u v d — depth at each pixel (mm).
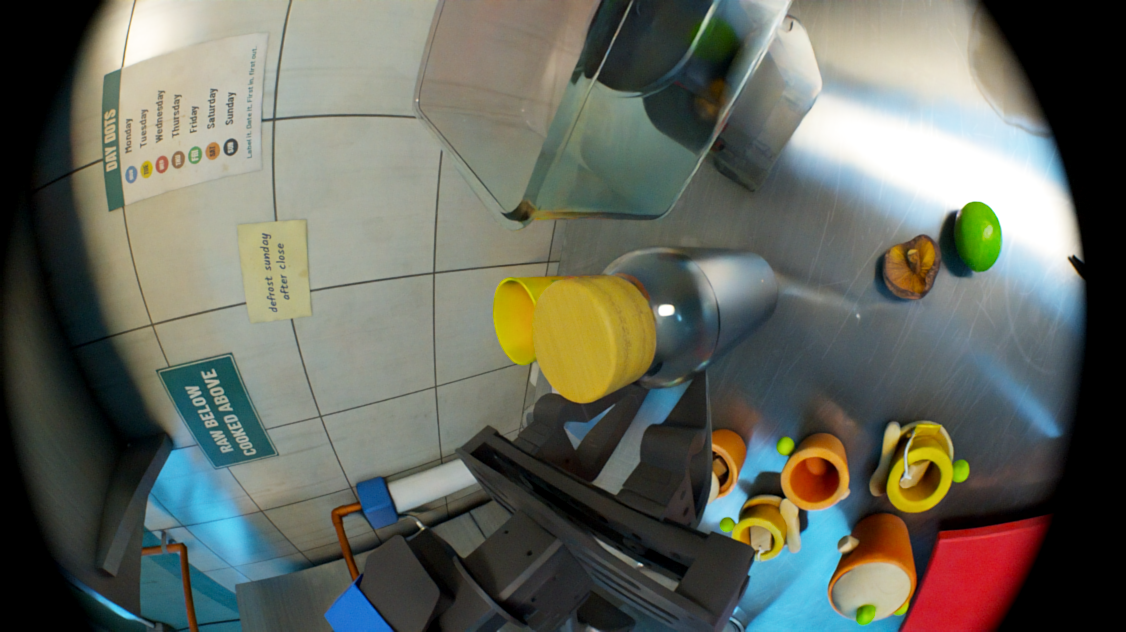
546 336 125
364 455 478
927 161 83
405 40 238
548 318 121
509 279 284
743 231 220
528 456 137
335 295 340
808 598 171
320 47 190
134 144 98
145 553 165
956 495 72
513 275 499
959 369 84
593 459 161
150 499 202
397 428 498
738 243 226
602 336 100
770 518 194
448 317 462
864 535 121
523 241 478
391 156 305
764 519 195
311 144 242
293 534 440
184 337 219
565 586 99
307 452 400
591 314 102
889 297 131
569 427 339
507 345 318
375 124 274
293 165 240
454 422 578
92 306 108
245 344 282
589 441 172
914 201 101
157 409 206
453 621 75
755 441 235
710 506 278
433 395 515
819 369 183
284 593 321
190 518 267
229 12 102
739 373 243
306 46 180
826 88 127
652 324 110
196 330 229
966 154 54
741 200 214
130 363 165
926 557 80
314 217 283
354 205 306
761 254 211
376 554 85
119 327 145
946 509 77
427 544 100
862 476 149
